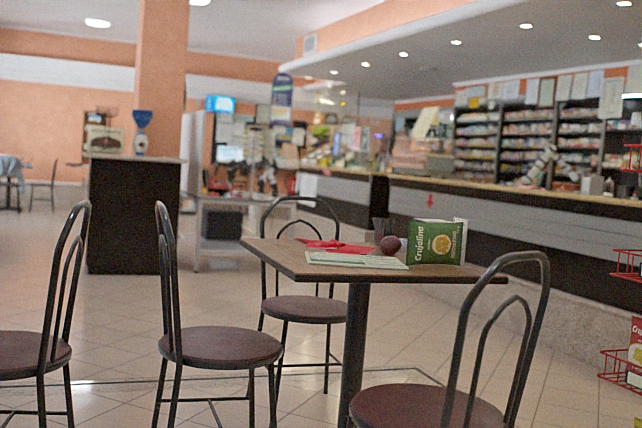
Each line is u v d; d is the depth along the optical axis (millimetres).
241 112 12573
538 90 8114
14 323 4171
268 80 12699
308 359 3946
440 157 6491
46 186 10440
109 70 11389
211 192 6649
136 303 4987
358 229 7801
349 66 8946
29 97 11181
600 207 4258
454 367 1384
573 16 5129
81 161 11527
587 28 5492
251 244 2325
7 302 4681
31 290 5113
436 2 6411
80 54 11407
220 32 10230
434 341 4579
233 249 6607
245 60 12492
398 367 3466
